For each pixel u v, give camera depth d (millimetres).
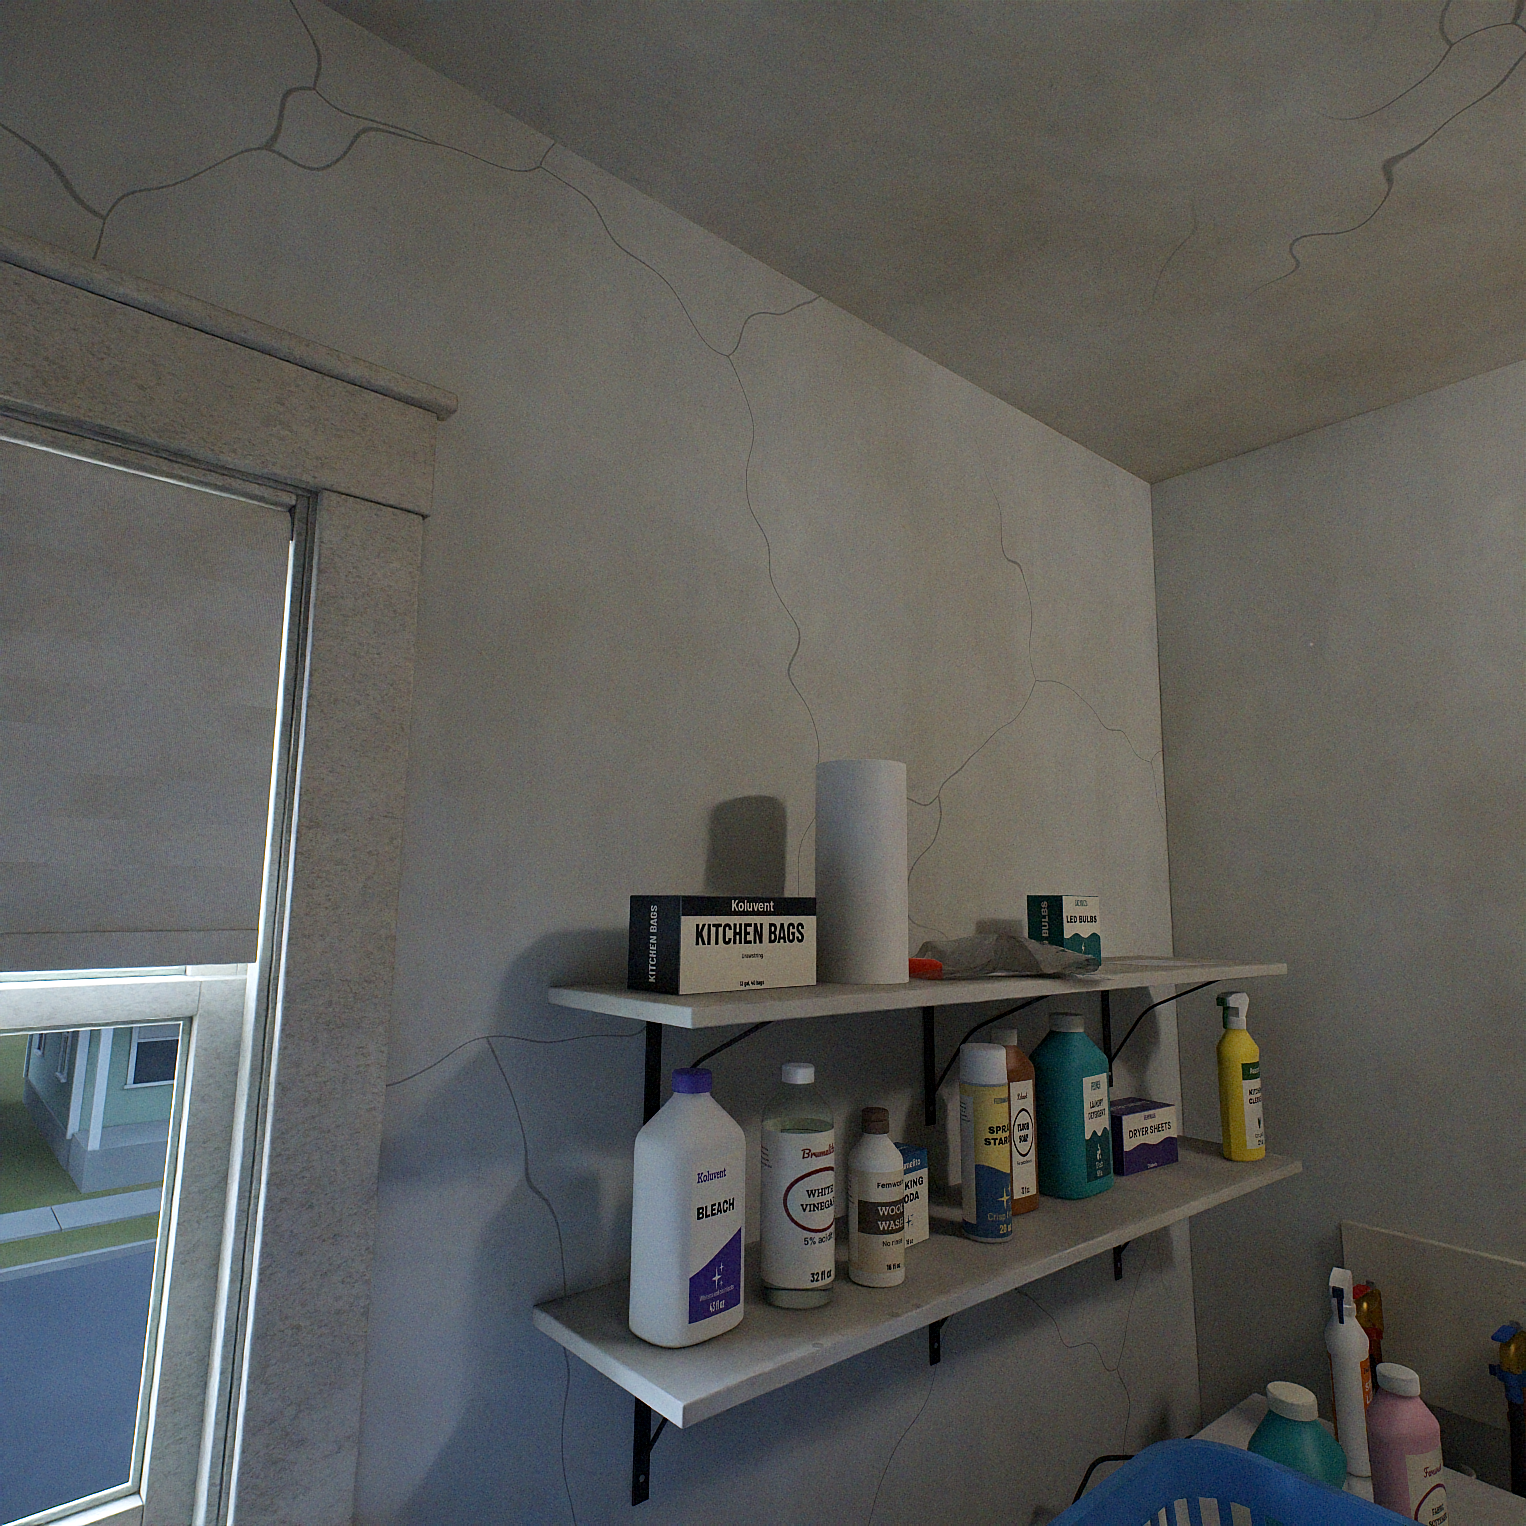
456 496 1116
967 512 1767
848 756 1497
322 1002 950
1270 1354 1878
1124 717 2063
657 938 1065
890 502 1627
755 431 1438
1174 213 1377
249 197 1003
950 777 1657
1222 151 1266
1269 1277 1891
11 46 886
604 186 1301
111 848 866
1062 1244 1285
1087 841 1918
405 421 1063
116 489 902
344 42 1087
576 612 1204
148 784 890
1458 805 1738
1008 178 1312
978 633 1752
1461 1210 1680
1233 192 1337
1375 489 1891
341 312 1052
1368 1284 1726
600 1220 1141
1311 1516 1026
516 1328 1063
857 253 1461
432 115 1147
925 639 1651
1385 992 1792
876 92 1177
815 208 1369
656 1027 1213
